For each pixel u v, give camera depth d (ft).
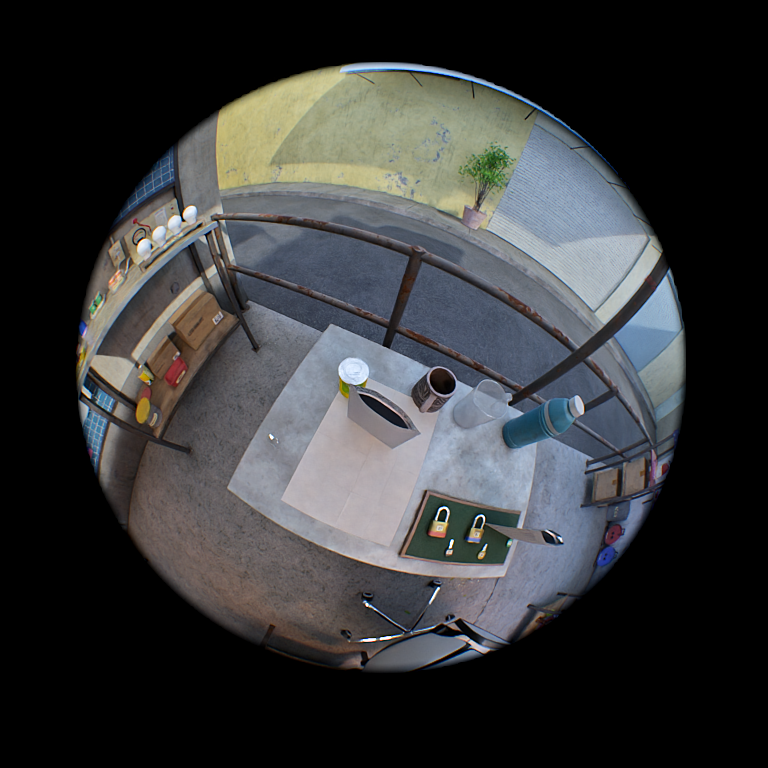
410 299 5.507
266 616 1.069
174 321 2.068
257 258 5.542
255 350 3.843
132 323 1.439
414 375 2.084
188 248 2.057
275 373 3.702
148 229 0.905
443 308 5.595
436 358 4.605
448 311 5.573
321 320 4.569
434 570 1.114
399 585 2.064
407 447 1.697
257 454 1.410
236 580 1.423
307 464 1.471
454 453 1.731
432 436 1.786
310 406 1.727
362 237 1.925
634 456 1.810
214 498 2.223
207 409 2.993
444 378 1.872
